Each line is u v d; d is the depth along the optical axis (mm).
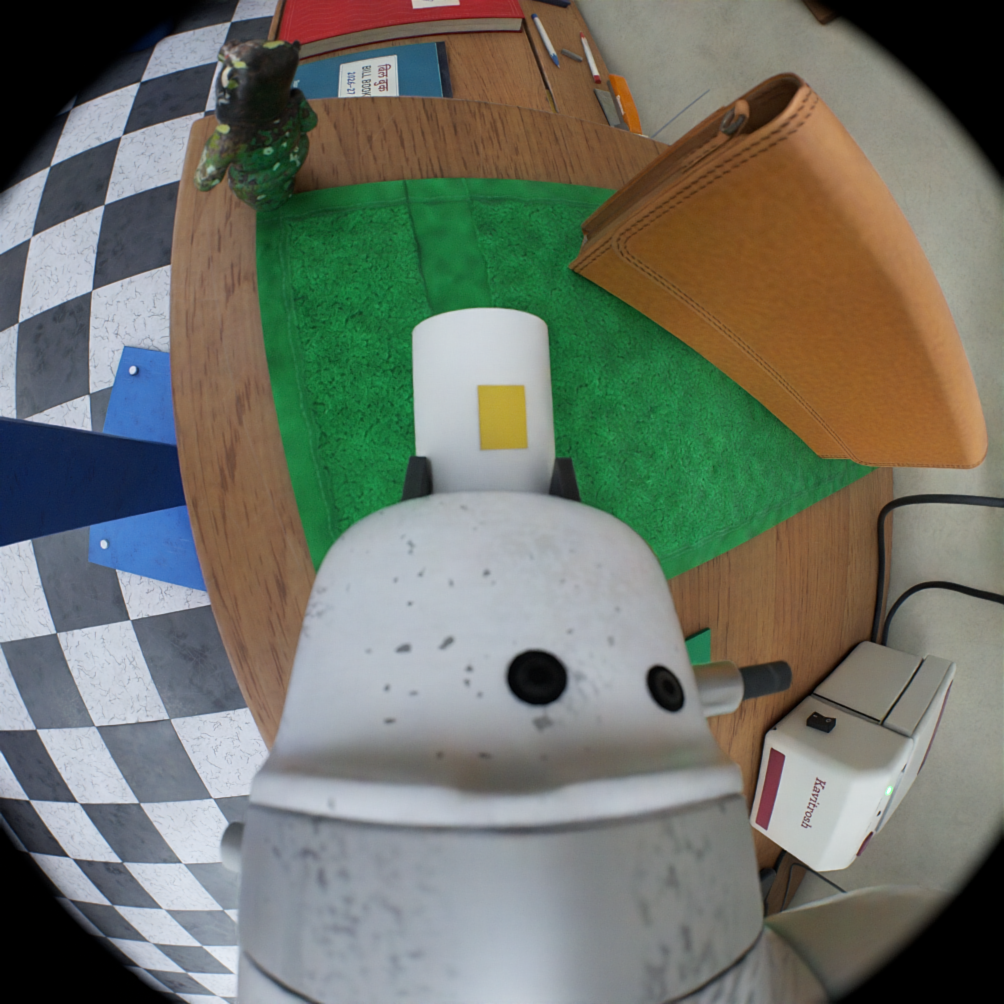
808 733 205
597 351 157
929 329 80
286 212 111
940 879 172
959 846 167
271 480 124
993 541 195
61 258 499
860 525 260
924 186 166
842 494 243
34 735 523
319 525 127
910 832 236
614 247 120
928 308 75
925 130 134
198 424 113
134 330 618
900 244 64
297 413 121
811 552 230
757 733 230
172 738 694
